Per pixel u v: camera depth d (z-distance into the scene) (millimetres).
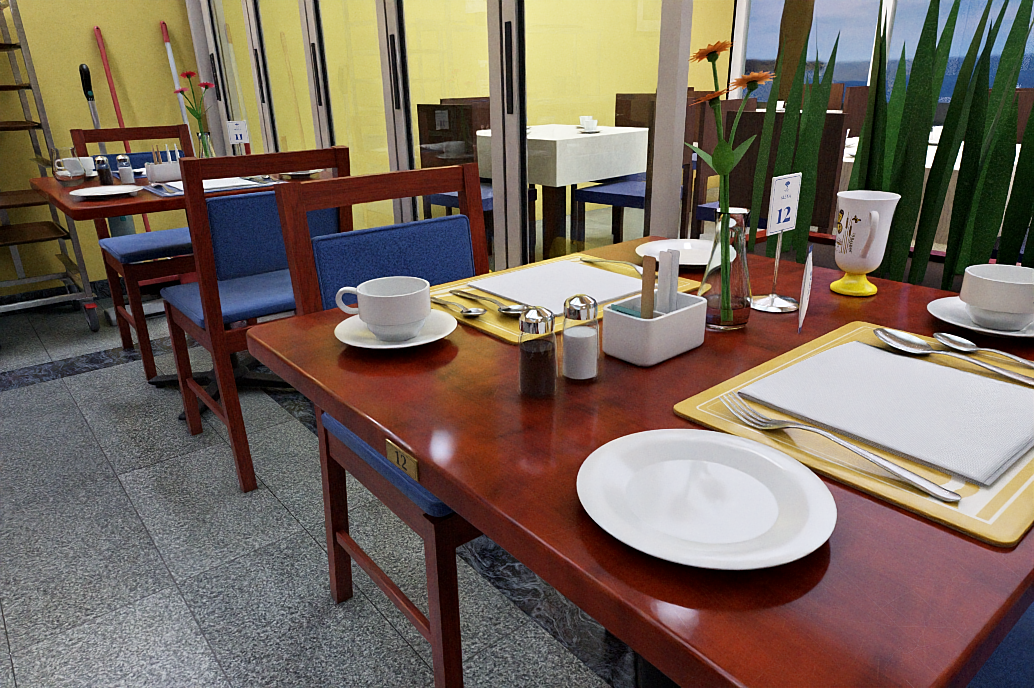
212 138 3755
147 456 2110
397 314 789
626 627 420
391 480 1085
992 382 679
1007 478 527
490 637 1398
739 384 692
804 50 1449
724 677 368
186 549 1686
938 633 392
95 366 2792
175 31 3561
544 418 642
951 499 497
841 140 1988
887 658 376
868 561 449
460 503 547
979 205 1360
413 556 1639
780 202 881
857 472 538
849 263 954
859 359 734
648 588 428
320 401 735
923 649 381
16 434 2266
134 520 1804
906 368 711
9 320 3360
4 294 3402
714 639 389
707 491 512
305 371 760
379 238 1309
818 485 501
